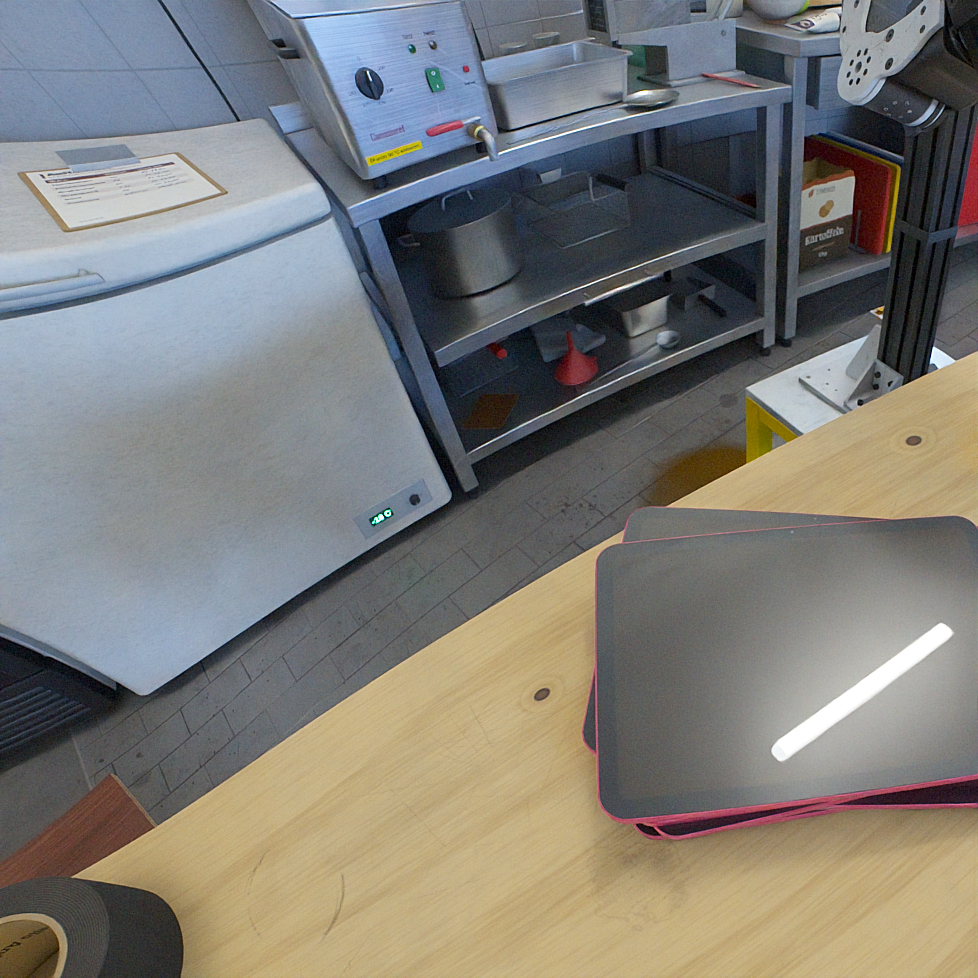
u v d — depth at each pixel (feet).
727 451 5.502
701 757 1.126
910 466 1.712
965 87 1.335
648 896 1.137
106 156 2.949
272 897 1.088
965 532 1.409
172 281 2.680
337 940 1.056
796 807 1.156
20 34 3.156
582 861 1.168
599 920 1.111
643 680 1.201
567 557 4.898
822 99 4.275
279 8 2.460
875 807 1.189
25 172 2.858
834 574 1.338
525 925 1.100
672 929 1.107
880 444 1.755
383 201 3.046
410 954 1.056
